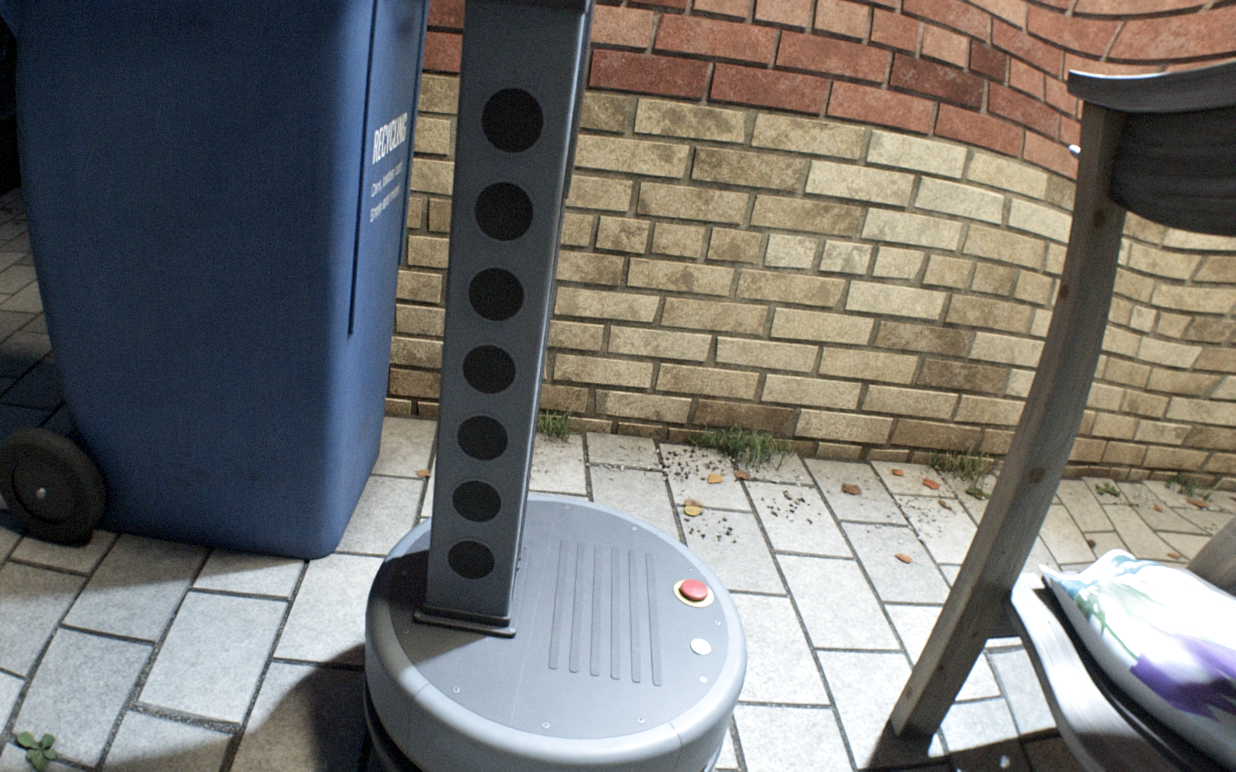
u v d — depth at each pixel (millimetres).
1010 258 1552
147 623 1117
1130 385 1667
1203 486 1784
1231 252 1506
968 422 1726
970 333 1629
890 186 1503
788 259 1576
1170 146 610
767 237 1561
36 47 908
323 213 994
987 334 1629
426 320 1656
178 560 1246
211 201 997
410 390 1731
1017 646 1217
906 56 1393
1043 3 1295
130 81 929
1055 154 1442
